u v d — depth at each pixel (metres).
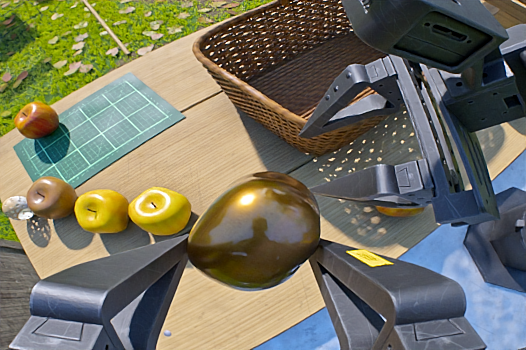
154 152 0.471
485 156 0.434
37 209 0.380
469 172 0.123
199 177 0.449
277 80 0.502
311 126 0.234
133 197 0.443
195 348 0.354
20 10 2.034
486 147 0.440
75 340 0.057
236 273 0.112
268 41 0.462
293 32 0.480
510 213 0.406
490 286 0.407
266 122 0.420
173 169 0.457
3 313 0.569
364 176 0.168
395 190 0.154
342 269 0.098
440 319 0.065
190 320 0.369
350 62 0.510
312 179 0.437
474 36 0.081
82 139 0.489
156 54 0.561
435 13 0.074
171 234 0.418
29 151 0.489
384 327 0.069
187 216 0.387
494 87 0.116
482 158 0.160
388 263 0.090
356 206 0.417
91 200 0.380
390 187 0.154
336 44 0.534
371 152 0.448
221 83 0.411
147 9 1.792
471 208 0.127
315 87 0.492
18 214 0.395
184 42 0.570
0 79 1.640
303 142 0.387
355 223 0.408
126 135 0.485
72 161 0.473
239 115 0.488
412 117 0.166
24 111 0.454
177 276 0.121
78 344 0.056
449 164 0.163
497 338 0.372
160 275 0.102
